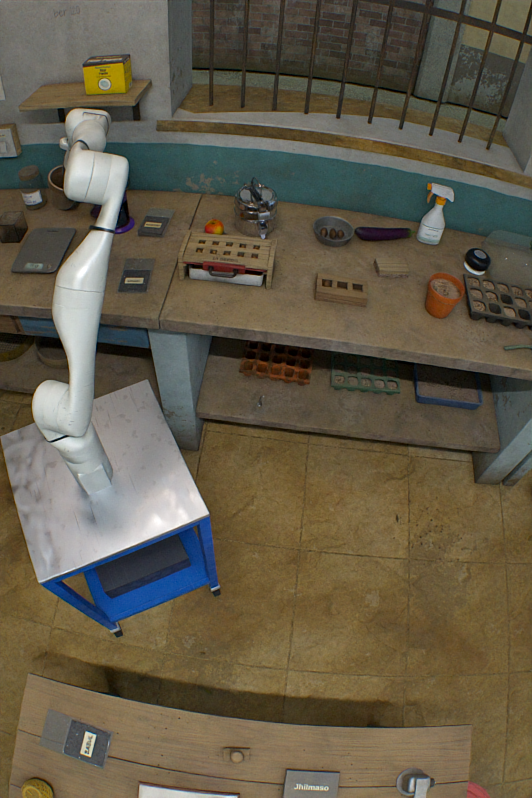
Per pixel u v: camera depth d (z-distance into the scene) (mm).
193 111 1499
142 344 1540
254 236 1580
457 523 1968
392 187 1601
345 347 1376
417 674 1617
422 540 1922
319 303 1430
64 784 773
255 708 1535
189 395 1752
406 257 1578
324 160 1552
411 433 1874
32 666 1539
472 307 1400
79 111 935
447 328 1412
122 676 1563
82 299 807
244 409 1891
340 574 1834
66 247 1495
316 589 1797
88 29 1198
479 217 1636
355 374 1951
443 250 1619
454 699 1557
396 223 1682
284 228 1617
